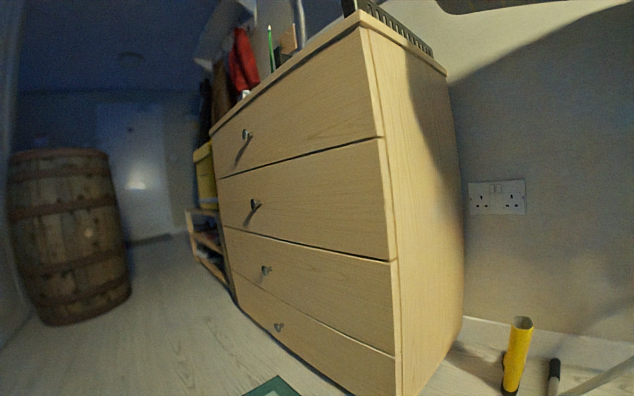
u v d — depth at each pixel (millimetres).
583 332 372
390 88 361
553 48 372
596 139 345
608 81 305
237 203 743
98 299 866
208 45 1613
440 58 576
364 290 387
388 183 344
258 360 654
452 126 564
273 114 519
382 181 335
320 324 497
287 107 477
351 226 390
